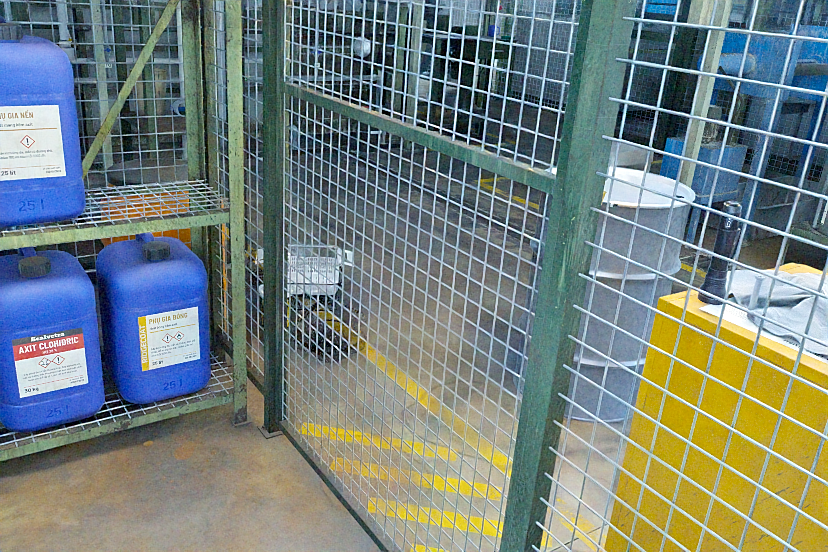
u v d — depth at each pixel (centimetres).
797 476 90.4
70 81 169.5
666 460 106.9
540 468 119.0
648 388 107.6
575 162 101.8
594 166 100.5
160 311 199.2
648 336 232.0
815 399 87.0
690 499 104.4
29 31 479.6
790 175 551.0
